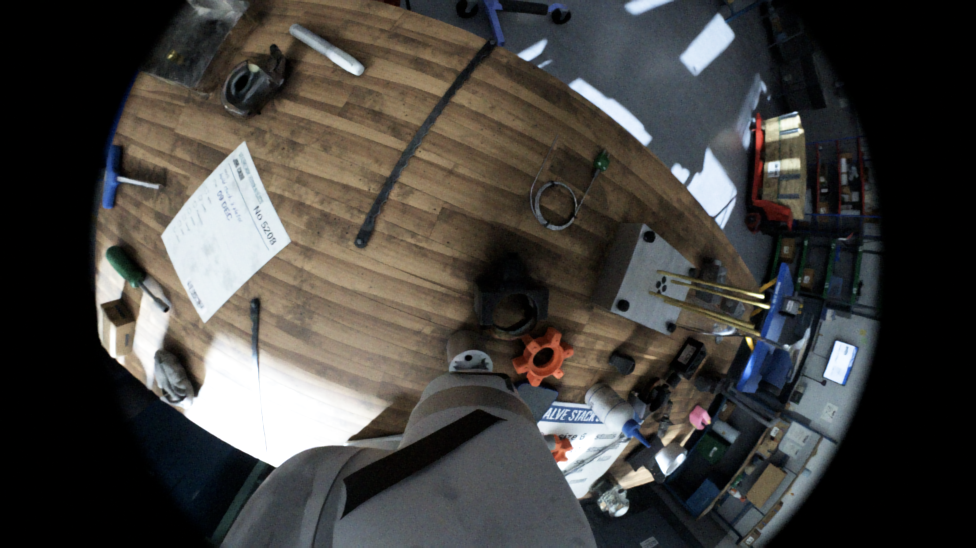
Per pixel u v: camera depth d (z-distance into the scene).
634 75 1.195
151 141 0.126
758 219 1.558
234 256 0.192
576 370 0.313
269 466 0.978
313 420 0.239
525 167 0.256
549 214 0.270
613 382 0.338
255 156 0.185
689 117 1.355
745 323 0.140
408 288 0.247
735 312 0.362
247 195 0.188
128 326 0.130
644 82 1.220
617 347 0.326
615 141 0.277
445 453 0.061
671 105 1.297
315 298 0.224
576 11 1.044
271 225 0.201
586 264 0.290
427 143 0.230
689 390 0.421
